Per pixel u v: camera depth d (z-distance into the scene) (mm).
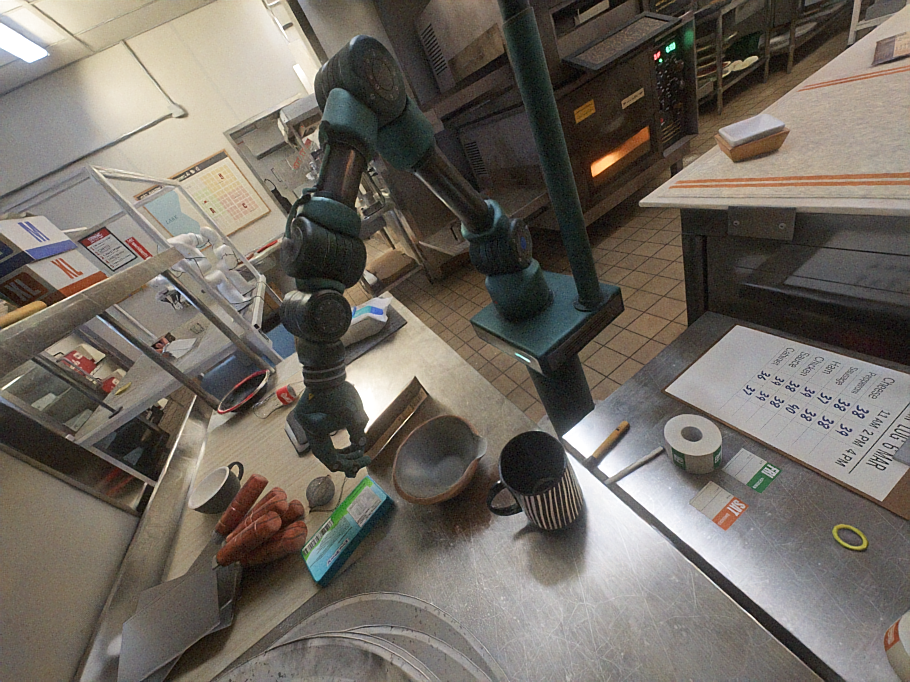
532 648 346
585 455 607
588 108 2005
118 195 1628
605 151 2157
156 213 3853
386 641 360
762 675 272
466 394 679
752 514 447
